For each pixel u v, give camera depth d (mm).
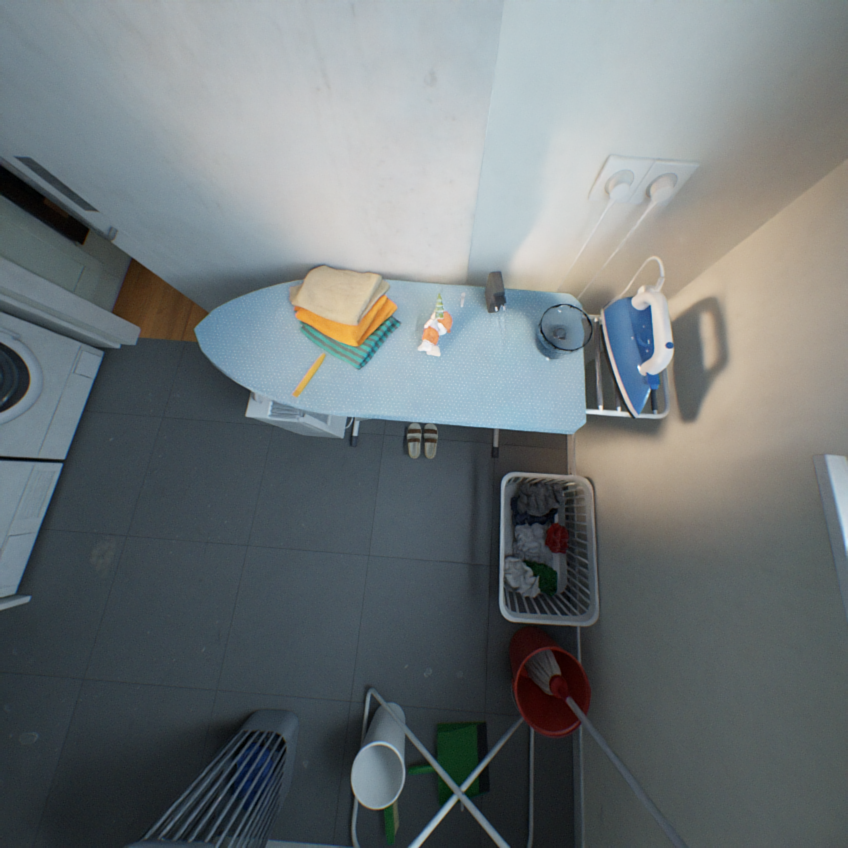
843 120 470
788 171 547
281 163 549
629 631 987
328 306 727
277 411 1089
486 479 1521
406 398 702
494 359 728
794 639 542
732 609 657
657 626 868
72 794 1211
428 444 1544
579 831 1167
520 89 464
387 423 1581
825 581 506
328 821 1202
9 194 1222
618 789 980
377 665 1328
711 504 727
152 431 1555
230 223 696
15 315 1345
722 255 745
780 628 565
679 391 855
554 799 1228
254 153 535
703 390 775
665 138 512
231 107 469
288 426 1252
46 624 1348
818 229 554
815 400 539
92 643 1333
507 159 565
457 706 1297
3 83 461
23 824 1187
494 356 730
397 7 356
